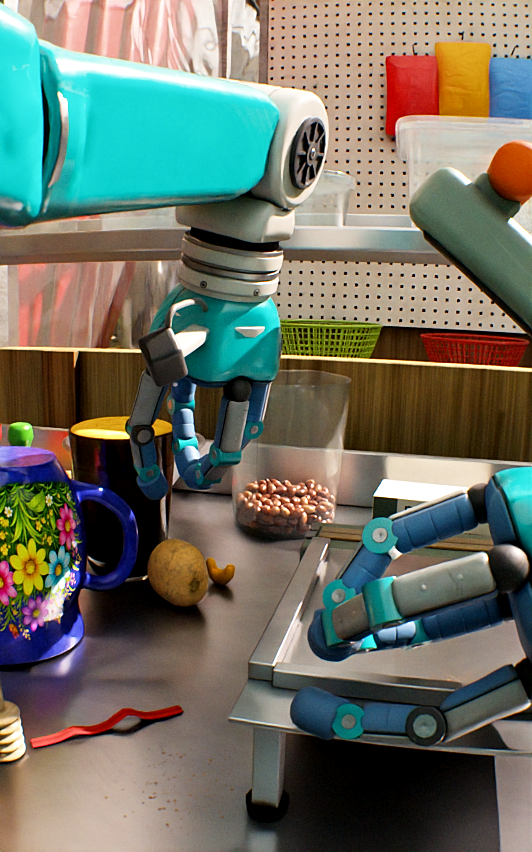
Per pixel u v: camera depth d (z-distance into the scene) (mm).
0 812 263
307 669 279
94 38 1350
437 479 699
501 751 231
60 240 589
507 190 370
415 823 266
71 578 403
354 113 1679
